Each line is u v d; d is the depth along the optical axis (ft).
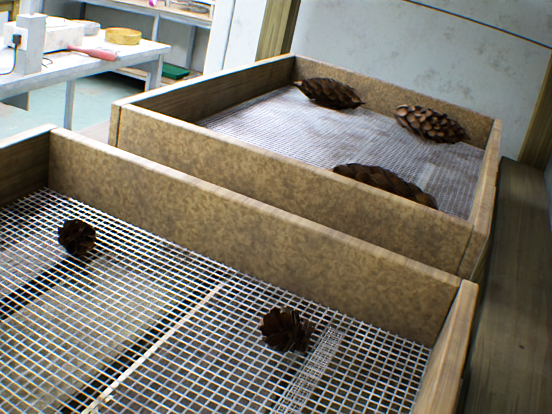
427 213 1.362
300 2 2.944
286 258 1.208
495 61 2.805
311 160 2.025
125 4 14.541
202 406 0.917
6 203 1.297
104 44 8.969
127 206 1.336
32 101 14.286
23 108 7.122
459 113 2.579
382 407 0.995
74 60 7.764
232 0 3.275
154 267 1.247
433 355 1.050
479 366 1.147
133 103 1.670
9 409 0.802
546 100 2.490
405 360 1.130
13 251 1.180
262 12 3.230
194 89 1.991
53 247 1.191
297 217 1.193
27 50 6.580
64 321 0.990
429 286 1.098
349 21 3.050
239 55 3.389
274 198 1.518
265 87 2.602
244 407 0.935
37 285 1.131
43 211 1.311
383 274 1.130
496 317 1.335
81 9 17.611
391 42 3.000
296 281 1.219
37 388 0.834
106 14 17.543
